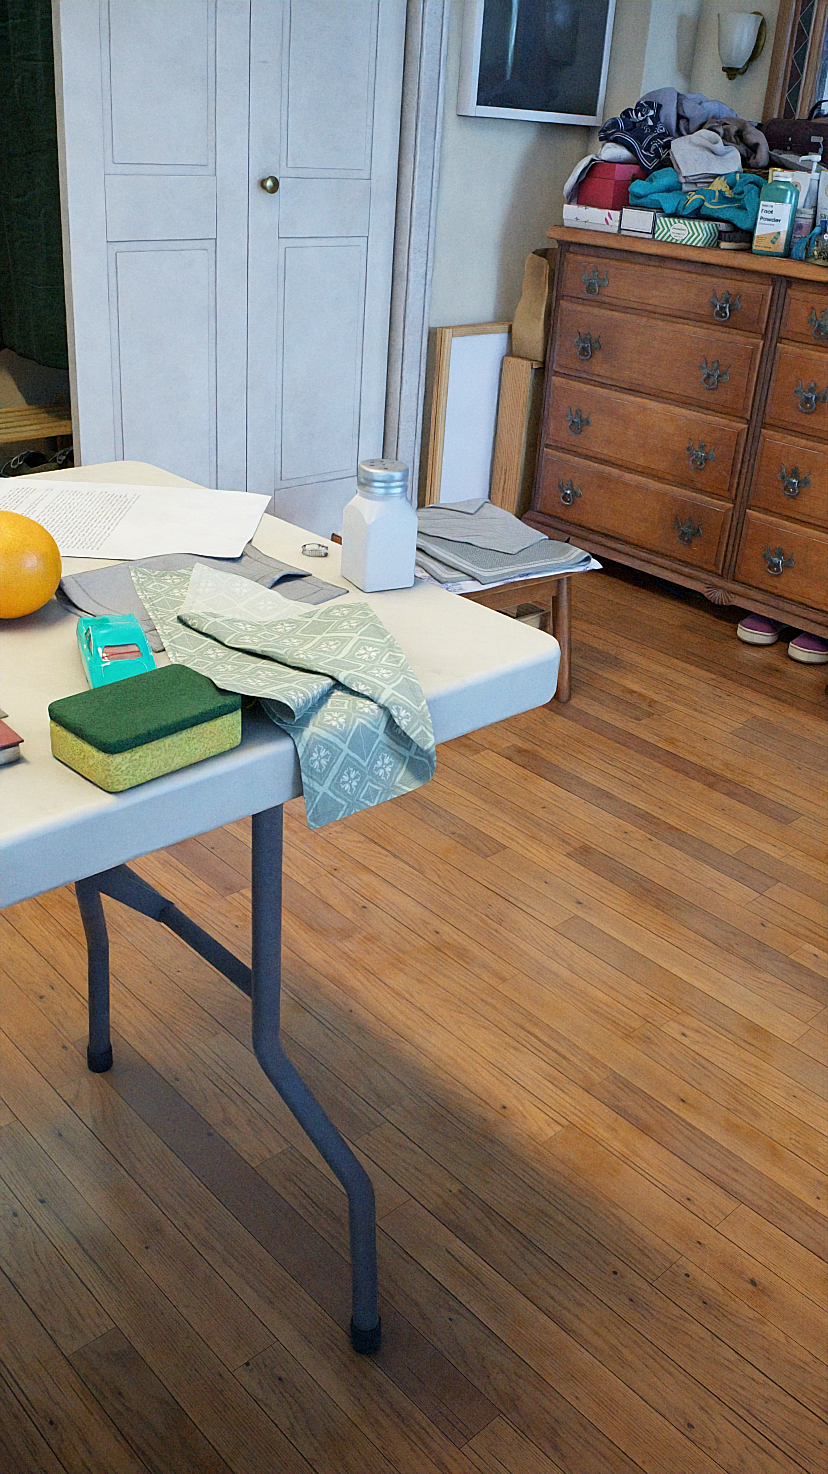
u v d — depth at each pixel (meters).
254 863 0.967
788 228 2.606
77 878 0.658
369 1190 1.106
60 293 2.742
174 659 0.819
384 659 0.814
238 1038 1.574
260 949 1.002
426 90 2.828
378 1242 1.301
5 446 3.250
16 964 1.676
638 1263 1.296
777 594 2.863
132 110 2.424
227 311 2.759
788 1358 1.200
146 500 1.137
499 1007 1.664
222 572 0.932
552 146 3.187
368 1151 1.416
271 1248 1.285
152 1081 1.494
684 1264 1.298
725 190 2.764
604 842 2.065
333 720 0.755
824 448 2.670
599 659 2.769
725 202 2.774
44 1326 1.181
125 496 1.144
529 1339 1.205
